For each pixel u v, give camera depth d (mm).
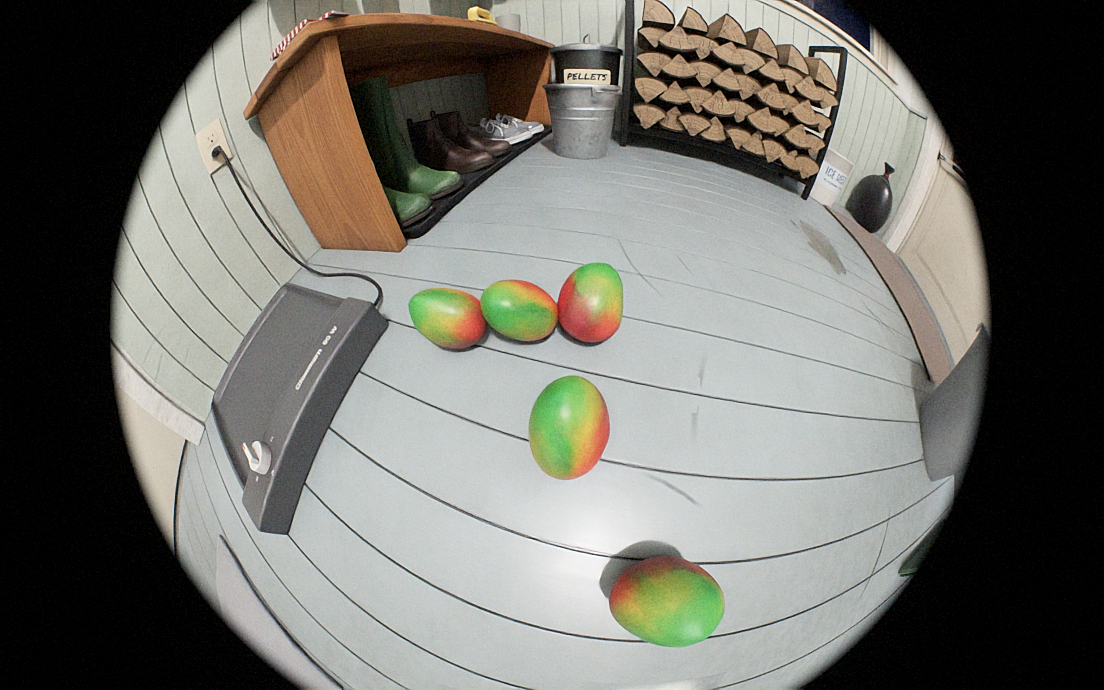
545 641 106
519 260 384
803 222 500
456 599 130
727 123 596
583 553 160
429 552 158
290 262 423
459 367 276
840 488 134
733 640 70
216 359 237
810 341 264
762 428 207
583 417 157
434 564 150
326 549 136
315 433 204
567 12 558
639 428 226
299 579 97
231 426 190
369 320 280
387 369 277
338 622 78
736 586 113
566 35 662
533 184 569
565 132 626
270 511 117
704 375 252
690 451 206
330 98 179
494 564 155
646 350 278
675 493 184
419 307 235
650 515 175
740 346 271
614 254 383
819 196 638
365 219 373
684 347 277
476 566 153
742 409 224
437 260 400
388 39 217
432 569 147
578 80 661
